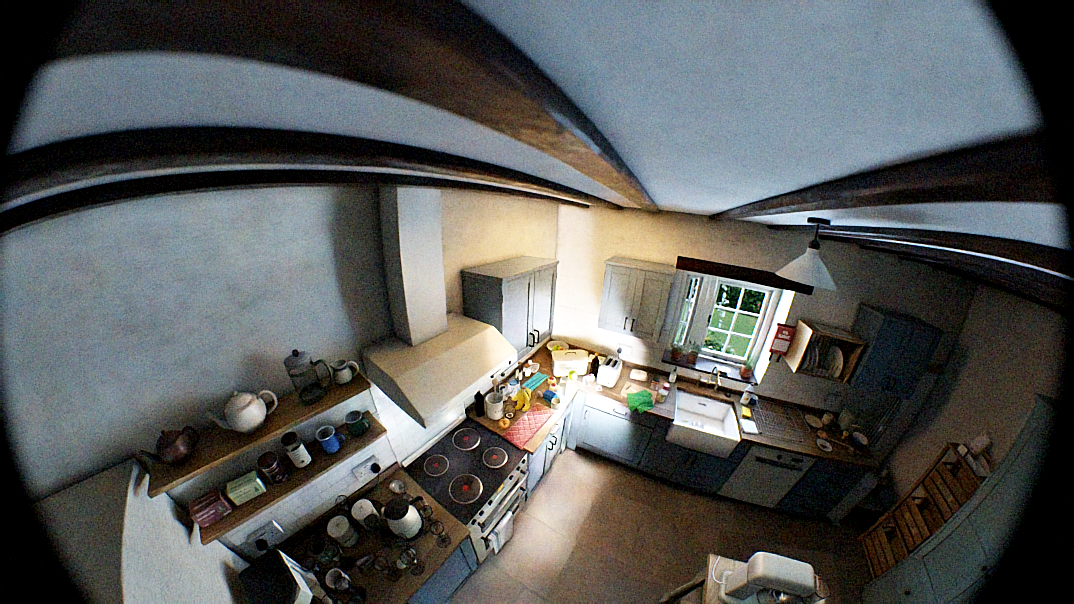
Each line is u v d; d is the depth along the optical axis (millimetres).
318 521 780
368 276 984
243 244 540
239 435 481
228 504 404
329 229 795
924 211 174
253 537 485
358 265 933
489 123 242
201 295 443
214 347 486
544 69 178
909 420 845
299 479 624
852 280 1166
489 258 1696
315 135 265
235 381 547
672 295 2074
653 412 1792
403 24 82
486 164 596
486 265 1620
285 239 660
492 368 1112
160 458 243
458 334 1210
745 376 1865
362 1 61
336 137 292
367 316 1010
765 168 333
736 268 1713
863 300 1127
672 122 256
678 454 1777
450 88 157
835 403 1319
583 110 262
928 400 711
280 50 72
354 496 973
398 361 942
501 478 1272
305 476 644
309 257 749
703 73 143
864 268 1088
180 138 120
